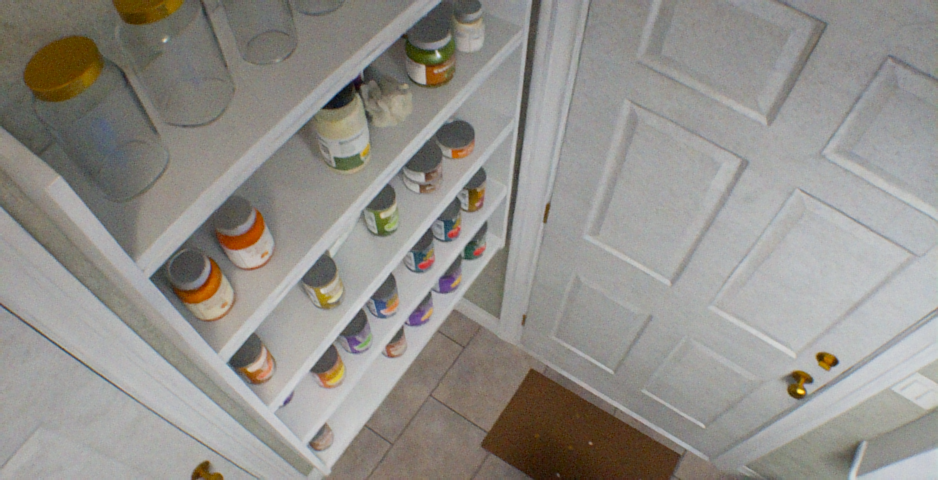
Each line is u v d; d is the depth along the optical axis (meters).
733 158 1.254
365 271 1.242
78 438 1.032
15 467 0.925
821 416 1.706
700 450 2.430
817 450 1.894
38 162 0.498
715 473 2.414
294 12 0.829
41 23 0.626
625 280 1.830
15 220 0.703
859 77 0.941
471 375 2.613
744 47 1.039
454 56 1.093
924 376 1.347
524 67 1.322
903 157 0.995
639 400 2.405
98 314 0.912
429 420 2.515
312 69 0.773
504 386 2.592
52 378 0.909
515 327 2.536
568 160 1.570
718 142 1.237
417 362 2.637
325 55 0.786
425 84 1.110
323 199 1.000
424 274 1.546
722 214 1.386
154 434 1.245
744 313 1.609
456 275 1.754
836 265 1.282
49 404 0.928
